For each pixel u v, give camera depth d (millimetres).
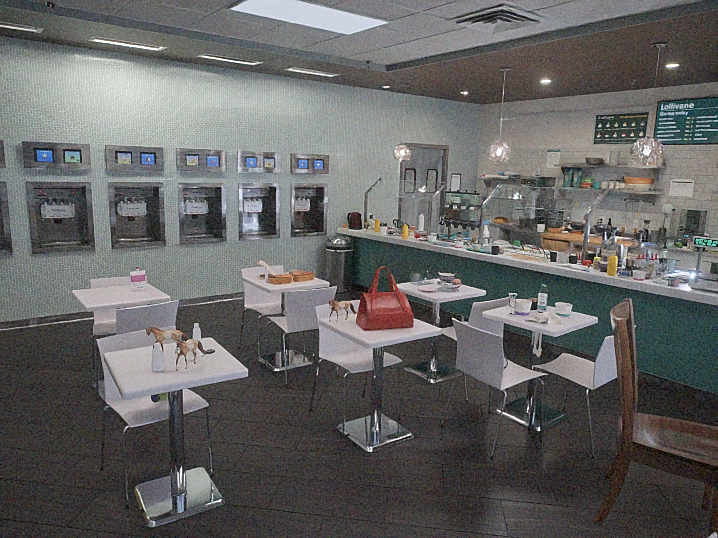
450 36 4934
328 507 2805
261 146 6958
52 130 5522
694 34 4378
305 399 4100
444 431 3659
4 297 5511
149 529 2599
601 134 7684
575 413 3990
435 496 2926
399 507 2822
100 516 2684
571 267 5007
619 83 6803
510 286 5646
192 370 2594
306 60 5896
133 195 6300
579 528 2695
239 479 3033
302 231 7721
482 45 5250
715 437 2739
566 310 3747
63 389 4157
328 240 7531
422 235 7142
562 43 4804
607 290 4808
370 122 7949
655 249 6619
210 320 6104
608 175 7663
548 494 2973
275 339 5500
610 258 4696
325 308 3818
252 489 2943
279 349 5202
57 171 5611
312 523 2676
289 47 5578
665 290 4311
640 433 2737
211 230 7030
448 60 5663
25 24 4665
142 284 4160
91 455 3237
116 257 6106
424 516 2754
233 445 3398
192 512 2709
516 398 4227
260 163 6953
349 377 4556
